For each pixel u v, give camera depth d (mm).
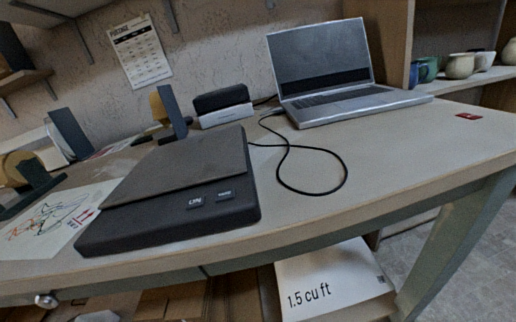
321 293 547
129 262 172
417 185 175
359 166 227
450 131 244
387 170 207
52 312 957
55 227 257
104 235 170
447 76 625
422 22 745
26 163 391
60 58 628
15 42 529
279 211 193
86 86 696
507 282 624
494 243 772
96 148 793
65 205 322
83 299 1019
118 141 783
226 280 798
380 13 507
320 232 183
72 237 225
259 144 345
